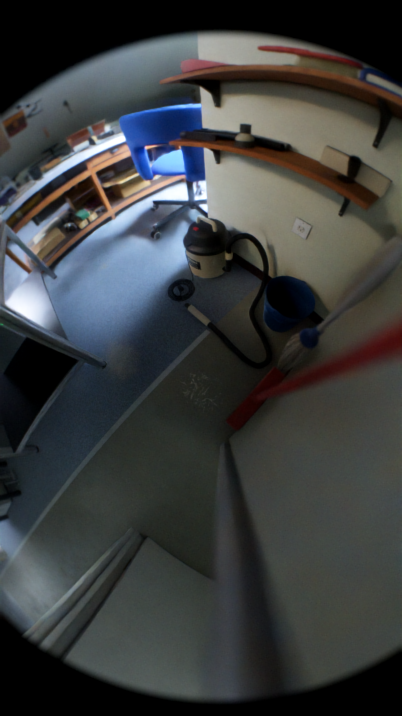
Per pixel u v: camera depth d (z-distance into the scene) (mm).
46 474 813
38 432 885
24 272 1301
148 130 430
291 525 127
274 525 144
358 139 189
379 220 372
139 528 768
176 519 795
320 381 207
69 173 831
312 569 70
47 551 619
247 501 234
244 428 783
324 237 605
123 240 1290
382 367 188
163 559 650
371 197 283
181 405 954
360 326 377
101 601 249
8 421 671
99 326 1074
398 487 70
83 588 254
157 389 974
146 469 866
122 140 700
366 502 85
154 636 191
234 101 244
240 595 79
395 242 235
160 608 341
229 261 952
